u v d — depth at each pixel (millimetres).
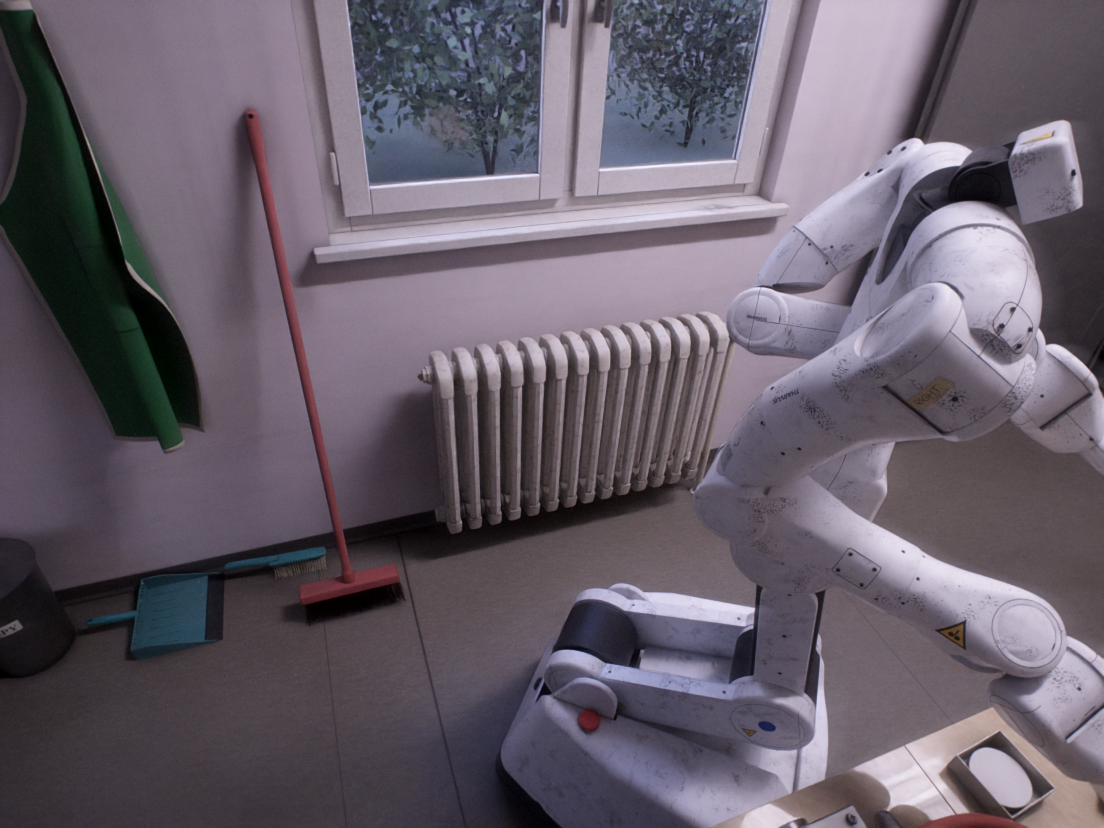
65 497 1644
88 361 1447
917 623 672
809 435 592
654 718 1252
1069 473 2471
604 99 1552
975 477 2432
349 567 1796
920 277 573
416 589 1939
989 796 736
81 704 1613
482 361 1640
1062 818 739
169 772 1498
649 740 1230
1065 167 562
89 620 1741
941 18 1666
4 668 1631
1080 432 786
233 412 1664
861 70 1681
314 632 1809
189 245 1391
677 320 1816
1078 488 2405
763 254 1940
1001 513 2285
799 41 1622
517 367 1640
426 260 1596
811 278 893
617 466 2070
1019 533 2211
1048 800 755
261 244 1442
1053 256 2185
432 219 1607
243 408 1667
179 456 1686
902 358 502
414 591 1933
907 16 1631
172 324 1449
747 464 657
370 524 2054
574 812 1295
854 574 677
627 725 1252
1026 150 571
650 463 2116
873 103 1753
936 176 715
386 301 1625
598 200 1727
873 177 854
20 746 1523
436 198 1559
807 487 705
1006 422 2715
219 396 1625
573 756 1252
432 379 1623
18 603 1539
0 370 1408
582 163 1629
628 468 1995
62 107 1120
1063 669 626
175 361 1519
